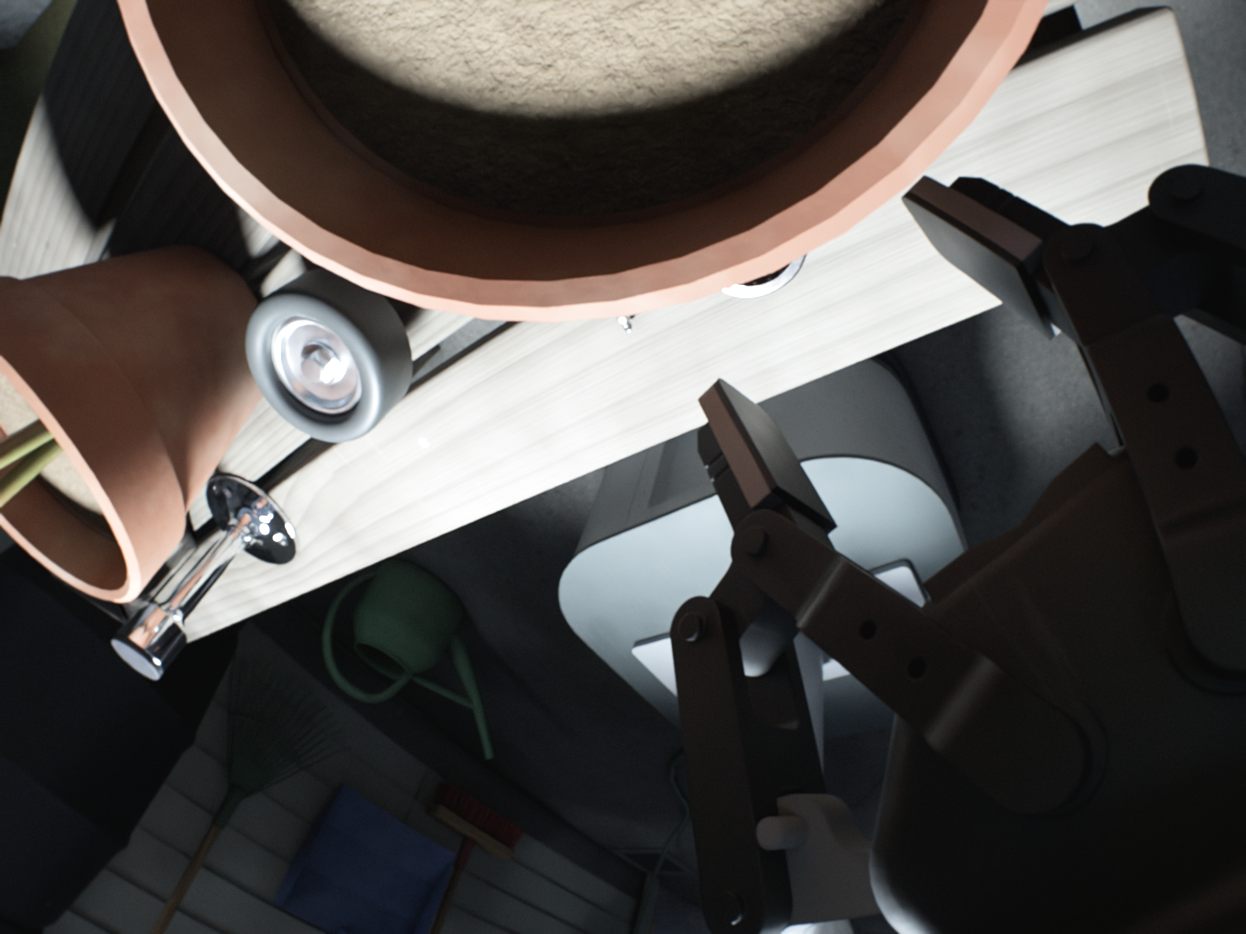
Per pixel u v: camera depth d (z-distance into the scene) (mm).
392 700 1649
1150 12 101
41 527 197
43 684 606
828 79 73
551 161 90
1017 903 50
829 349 190
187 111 70
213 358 196
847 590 79
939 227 101
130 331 161
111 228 233
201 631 459
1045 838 51
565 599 717
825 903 73
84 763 622
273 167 79
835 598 80
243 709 1211
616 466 783
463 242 89
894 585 576
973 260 98
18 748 548
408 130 91
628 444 233
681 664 104
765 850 78
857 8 66
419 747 1664
